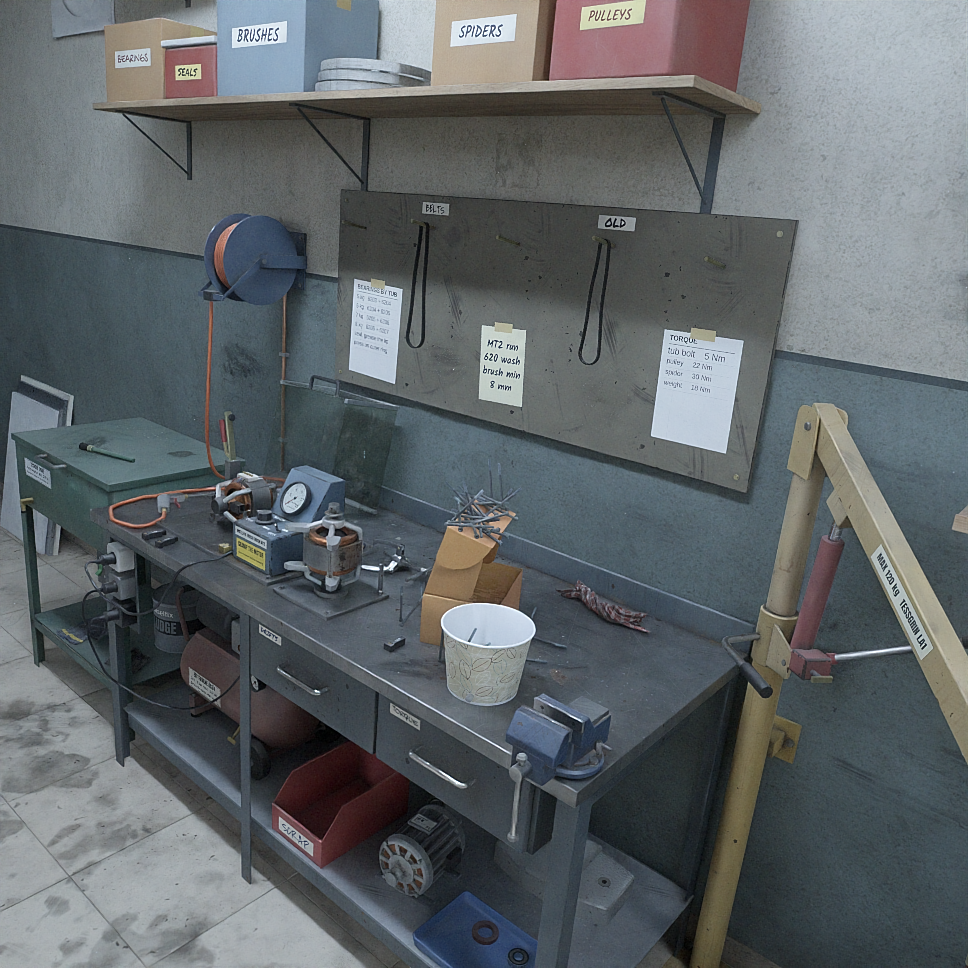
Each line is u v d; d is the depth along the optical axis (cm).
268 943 203.4
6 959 192.0
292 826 208.9
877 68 153.0
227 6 228.9
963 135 146.1
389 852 196.8
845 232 161.6
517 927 188.3
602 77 160.1
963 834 166.7
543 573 221.6
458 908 195.2
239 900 215.3
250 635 198.9
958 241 149.5
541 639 184.2
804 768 186.6
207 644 252.5
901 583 132.6
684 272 183.0
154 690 303.9
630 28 154.0
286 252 259.8
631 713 160.0
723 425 183.3
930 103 148.5
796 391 173.3
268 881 222.4
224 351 306.0
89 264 361.9
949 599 161.0
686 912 206.3
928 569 162.5
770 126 167.2
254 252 251.1
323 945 204.3
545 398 213.4
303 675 185.2
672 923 197.5
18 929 200.2
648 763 214.4
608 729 146.4
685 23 149.0
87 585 379.8
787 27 161.8
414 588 205.6
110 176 337.6
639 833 220.2
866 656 157.5
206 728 254.2
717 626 191.1
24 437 283.0
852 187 159.4
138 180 324.3
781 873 194.9
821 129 161.1
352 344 257.4
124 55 266.3
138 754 268.2
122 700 259.7
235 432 310.5
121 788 252.0
